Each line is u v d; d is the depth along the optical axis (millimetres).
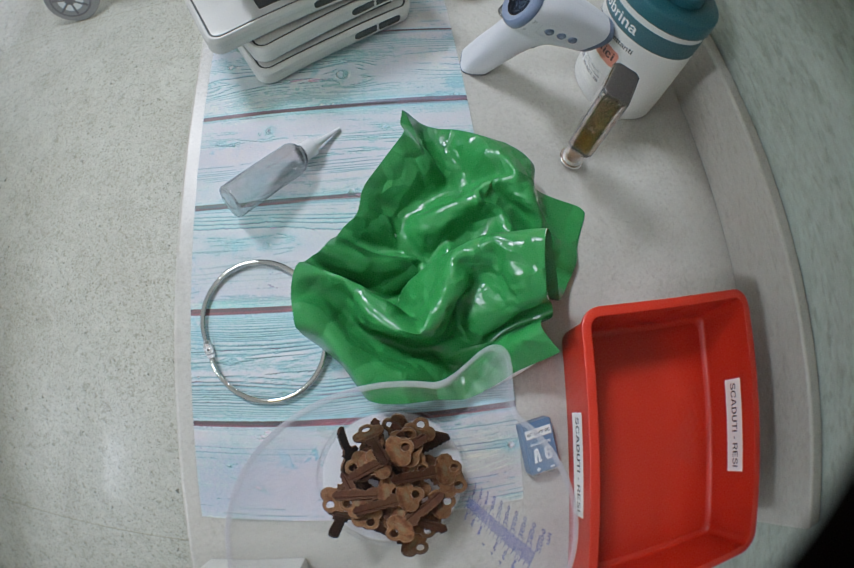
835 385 257
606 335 389
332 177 445
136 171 1456
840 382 251
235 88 484
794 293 312
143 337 1259
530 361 346
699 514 318
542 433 344
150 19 1721
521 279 328
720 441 331
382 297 398
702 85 434
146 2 1765
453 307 348
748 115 379
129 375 1216
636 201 440
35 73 1645
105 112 1549
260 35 435
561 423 365
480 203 399
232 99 479
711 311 371
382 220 411
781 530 278
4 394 1159
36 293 1294
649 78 402
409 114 452
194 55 1634
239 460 352
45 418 1145
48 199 1420
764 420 335
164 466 1123
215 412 366
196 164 452
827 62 256
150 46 1662
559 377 379
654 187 446
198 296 403
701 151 455
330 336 344
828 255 283
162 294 1308
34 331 1247
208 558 316
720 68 400
